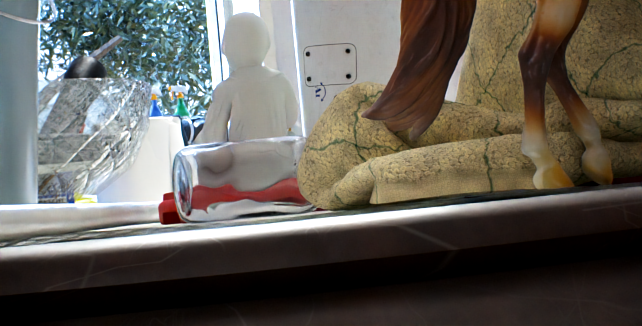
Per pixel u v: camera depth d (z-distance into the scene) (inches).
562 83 19.72
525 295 11.35
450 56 19.34
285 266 10.94
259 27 32.75
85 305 10.59
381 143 21.23
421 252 11.24
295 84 200.09
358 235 11.19
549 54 18.61
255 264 10.89
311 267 10.99
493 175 19.60
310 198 21.99
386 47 40.22
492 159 19.70
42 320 10.58
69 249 10.73
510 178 19.60
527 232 11.54
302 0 40.91
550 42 18.61
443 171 19.64
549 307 11.19
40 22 36.92
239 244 10.94
